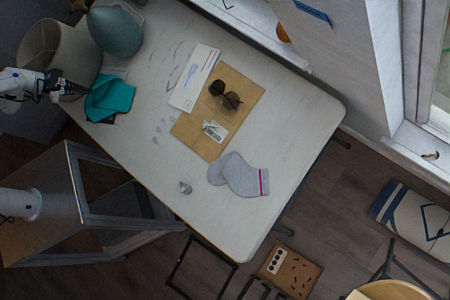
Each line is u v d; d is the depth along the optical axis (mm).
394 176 1921
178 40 1271
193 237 1800
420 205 1804
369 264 1817
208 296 1748
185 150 1179
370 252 1831
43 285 1697
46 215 1092
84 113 1197
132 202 1601
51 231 1080
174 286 1743
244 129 1201
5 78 830
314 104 1227
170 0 1310
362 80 986
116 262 1760
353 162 1932
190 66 1246
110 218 1254
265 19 1154
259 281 1778
